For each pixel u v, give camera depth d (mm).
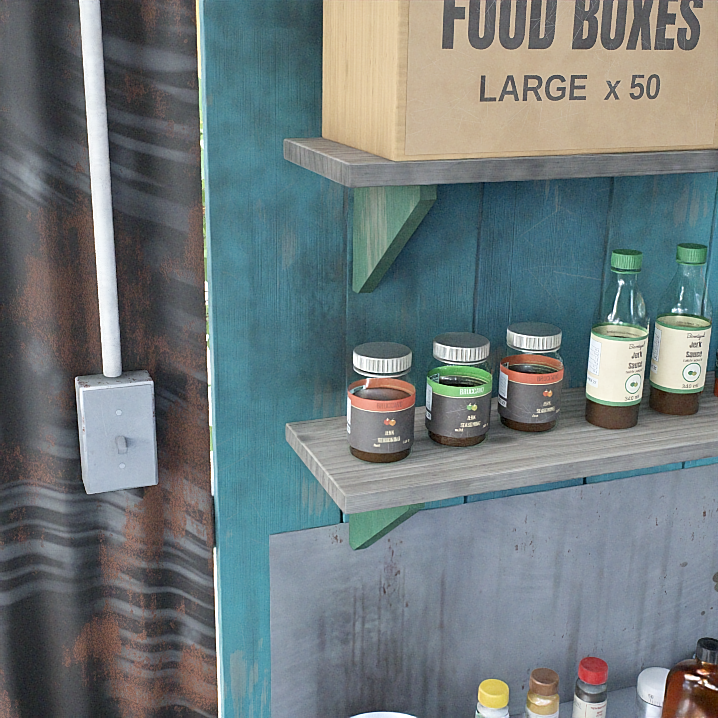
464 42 913
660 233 1298
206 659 1250
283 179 1105
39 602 1168
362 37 960
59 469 1113
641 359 1158
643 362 1163
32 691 1191
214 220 1092
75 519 1137
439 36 903
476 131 944
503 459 1100
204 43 1035
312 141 1064
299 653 1291
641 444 1145
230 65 1049
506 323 1258
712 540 1486
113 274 1052
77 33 1003
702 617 1527
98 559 1176
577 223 1251
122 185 1047
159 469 1167
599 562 1423
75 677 1195
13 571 1134
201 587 1220
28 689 1185
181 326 1121
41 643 1184
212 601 1229
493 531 1342
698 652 1250
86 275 1077
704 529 1474
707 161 1044
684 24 991
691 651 1540
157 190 1076
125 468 1095
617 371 1154
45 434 1102
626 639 1485
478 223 1212
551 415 1160
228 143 1072
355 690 1340
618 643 1482
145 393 1078
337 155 960
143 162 1059
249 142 1080
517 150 965
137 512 1160
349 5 981
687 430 1186
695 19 994
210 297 1121
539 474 1087
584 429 1184
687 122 1026
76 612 1170
